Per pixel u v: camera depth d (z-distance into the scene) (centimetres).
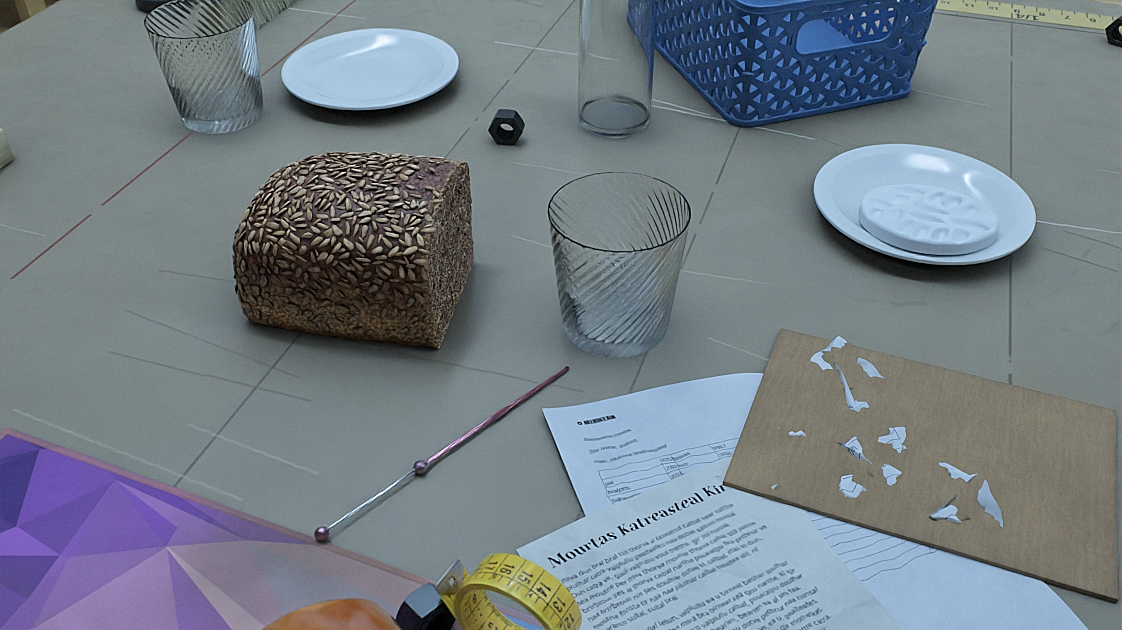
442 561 55.1
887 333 69.5
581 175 85.0
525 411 63.8
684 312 71.3
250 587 53.6
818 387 64.8
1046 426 62.2
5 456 60.7
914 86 97.2
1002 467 59.7
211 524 56.8
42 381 65.9
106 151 88.1
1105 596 53.0
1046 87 97.0
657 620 52.0
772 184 84.0
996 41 104.8
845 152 84.2
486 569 47.7
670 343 68.8
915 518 56.8
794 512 57.4
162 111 93.5
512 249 77.0
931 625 51.9
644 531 56.4
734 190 83.3
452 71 95.3
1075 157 87.2
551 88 96.9
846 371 65.8
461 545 55.9
